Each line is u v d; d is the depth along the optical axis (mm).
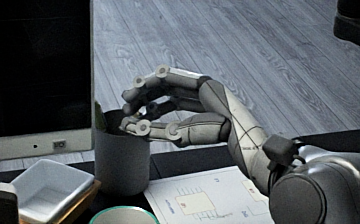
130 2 3639
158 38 3278
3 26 788
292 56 3174
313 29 3440
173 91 799
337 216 583
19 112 844
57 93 846
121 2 3634
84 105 863
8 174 1047
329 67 3095
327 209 583
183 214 983
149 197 1013
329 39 3348
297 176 592
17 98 835
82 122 873
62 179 984
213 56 3141
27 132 860
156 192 1024
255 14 3571
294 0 3757
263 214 990
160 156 1104
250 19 3513
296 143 697
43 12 793
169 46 3210
